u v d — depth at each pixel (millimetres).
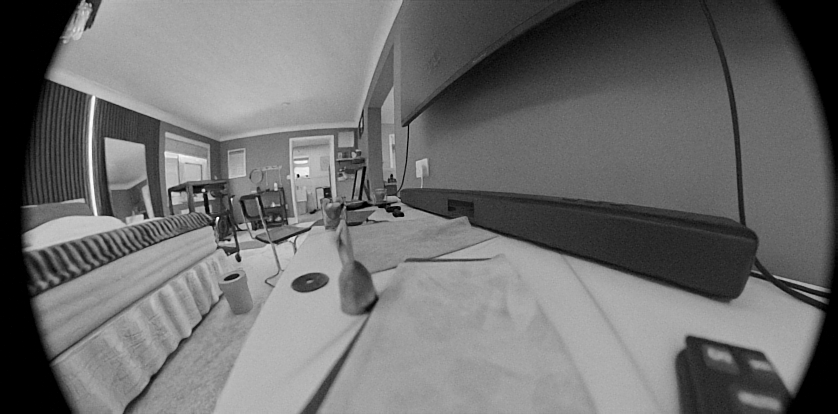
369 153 2770
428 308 121
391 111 3839
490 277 157
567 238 181
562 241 187
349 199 2879
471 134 567
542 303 117
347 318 114
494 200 286
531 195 279
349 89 2573
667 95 120
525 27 205
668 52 93
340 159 4175
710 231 54
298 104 2675
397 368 73
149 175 1019
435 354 81
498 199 283
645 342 54
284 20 903
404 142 1158
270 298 123
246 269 1543
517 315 104
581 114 260
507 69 387
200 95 1275
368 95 2515
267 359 66
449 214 411
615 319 80
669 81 110
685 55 75
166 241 528
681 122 113
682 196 130
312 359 75
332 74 2036
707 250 54
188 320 546
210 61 896
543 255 200
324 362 75
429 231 297
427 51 508
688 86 88
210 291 827
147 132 876
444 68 439
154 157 1074
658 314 67
